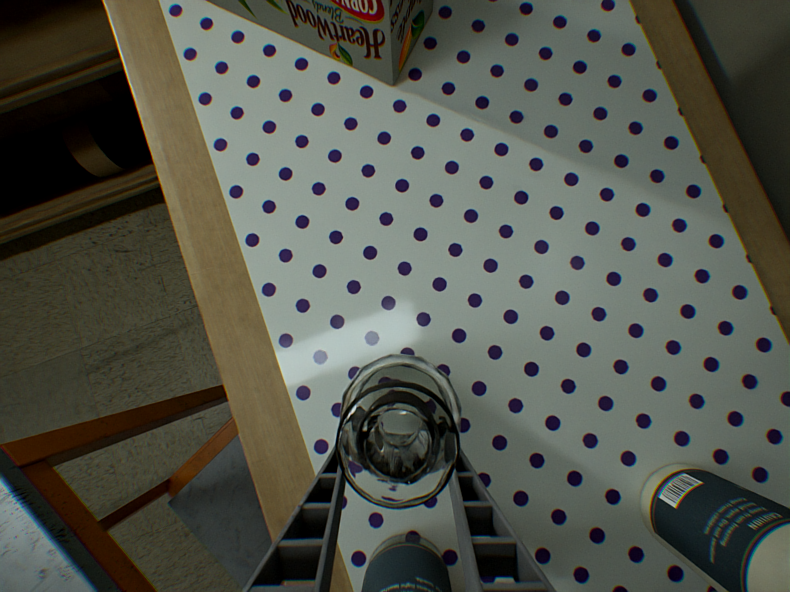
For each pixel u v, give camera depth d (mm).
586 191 291
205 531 836
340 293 288
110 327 1209
